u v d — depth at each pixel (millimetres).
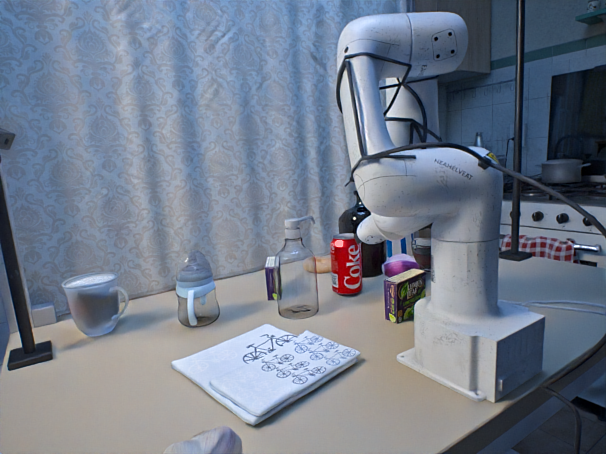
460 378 460
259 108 997
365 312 719
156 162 881
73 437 429
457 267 470
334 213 1168
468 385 452
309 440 402
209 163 950
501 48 2124
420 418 423
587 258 1418
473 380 450
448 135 2485
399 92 601
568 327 601
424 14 505
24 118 742
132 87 832
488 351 434
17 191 747
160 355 608
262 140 1013
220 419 445
